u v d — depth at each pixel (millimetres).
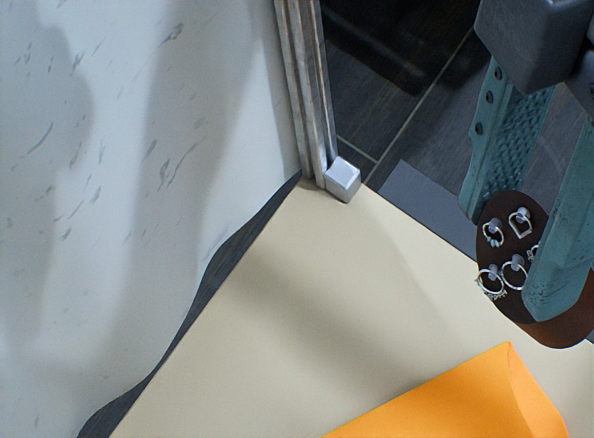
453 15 1938
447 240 907
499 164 531
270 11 797
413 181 930
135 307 819
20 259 706
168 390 873
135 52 713
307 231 916
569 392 850
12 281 714
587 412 843
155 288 836
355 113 1878
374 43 1928
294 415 858
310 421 856
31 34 617
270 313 891
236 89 812
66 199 698
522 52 431
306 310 890
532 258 543
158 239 818
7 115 625
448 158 1834
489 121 516
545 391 851
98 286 769
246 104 832
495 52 445
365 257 904
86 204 717
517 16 429
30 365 771
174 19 728
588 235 491
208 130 818
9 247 693
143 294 823
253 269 907
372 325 881
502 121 511
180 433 859
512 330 872
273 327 887
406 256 901
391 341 875
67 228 713
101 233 744
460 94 1878
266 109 857
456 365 864
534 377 856
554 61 433
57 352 791
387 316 883
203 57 767
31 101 634
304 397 863
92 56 677
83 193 710
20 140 642
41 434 807
